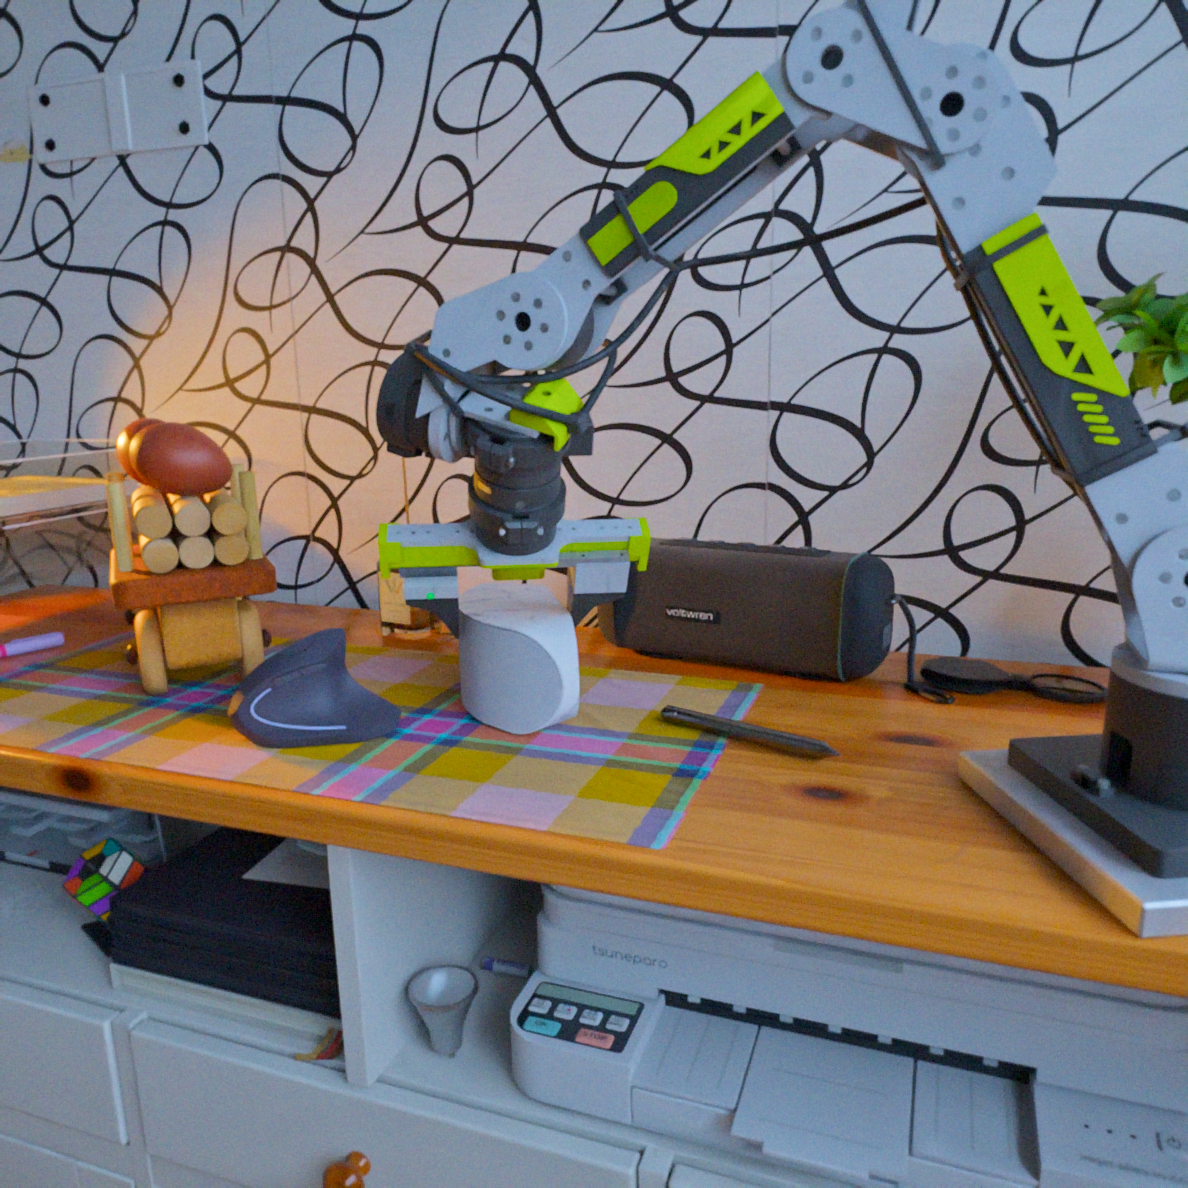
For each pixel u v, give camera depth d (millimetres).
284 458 1114
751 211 878
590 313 589
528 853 547
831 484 906
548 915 699
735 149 501
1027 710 732
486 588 801
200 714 754
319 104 1002
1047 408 483
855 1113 586
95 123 1097
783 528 931
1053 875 498
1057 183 791
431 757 662
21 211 1167
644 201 522
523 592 785
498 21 919
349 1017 660
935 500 878
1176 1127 556
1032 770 563
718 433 933
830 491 908
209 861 824
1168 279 779
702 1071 623
